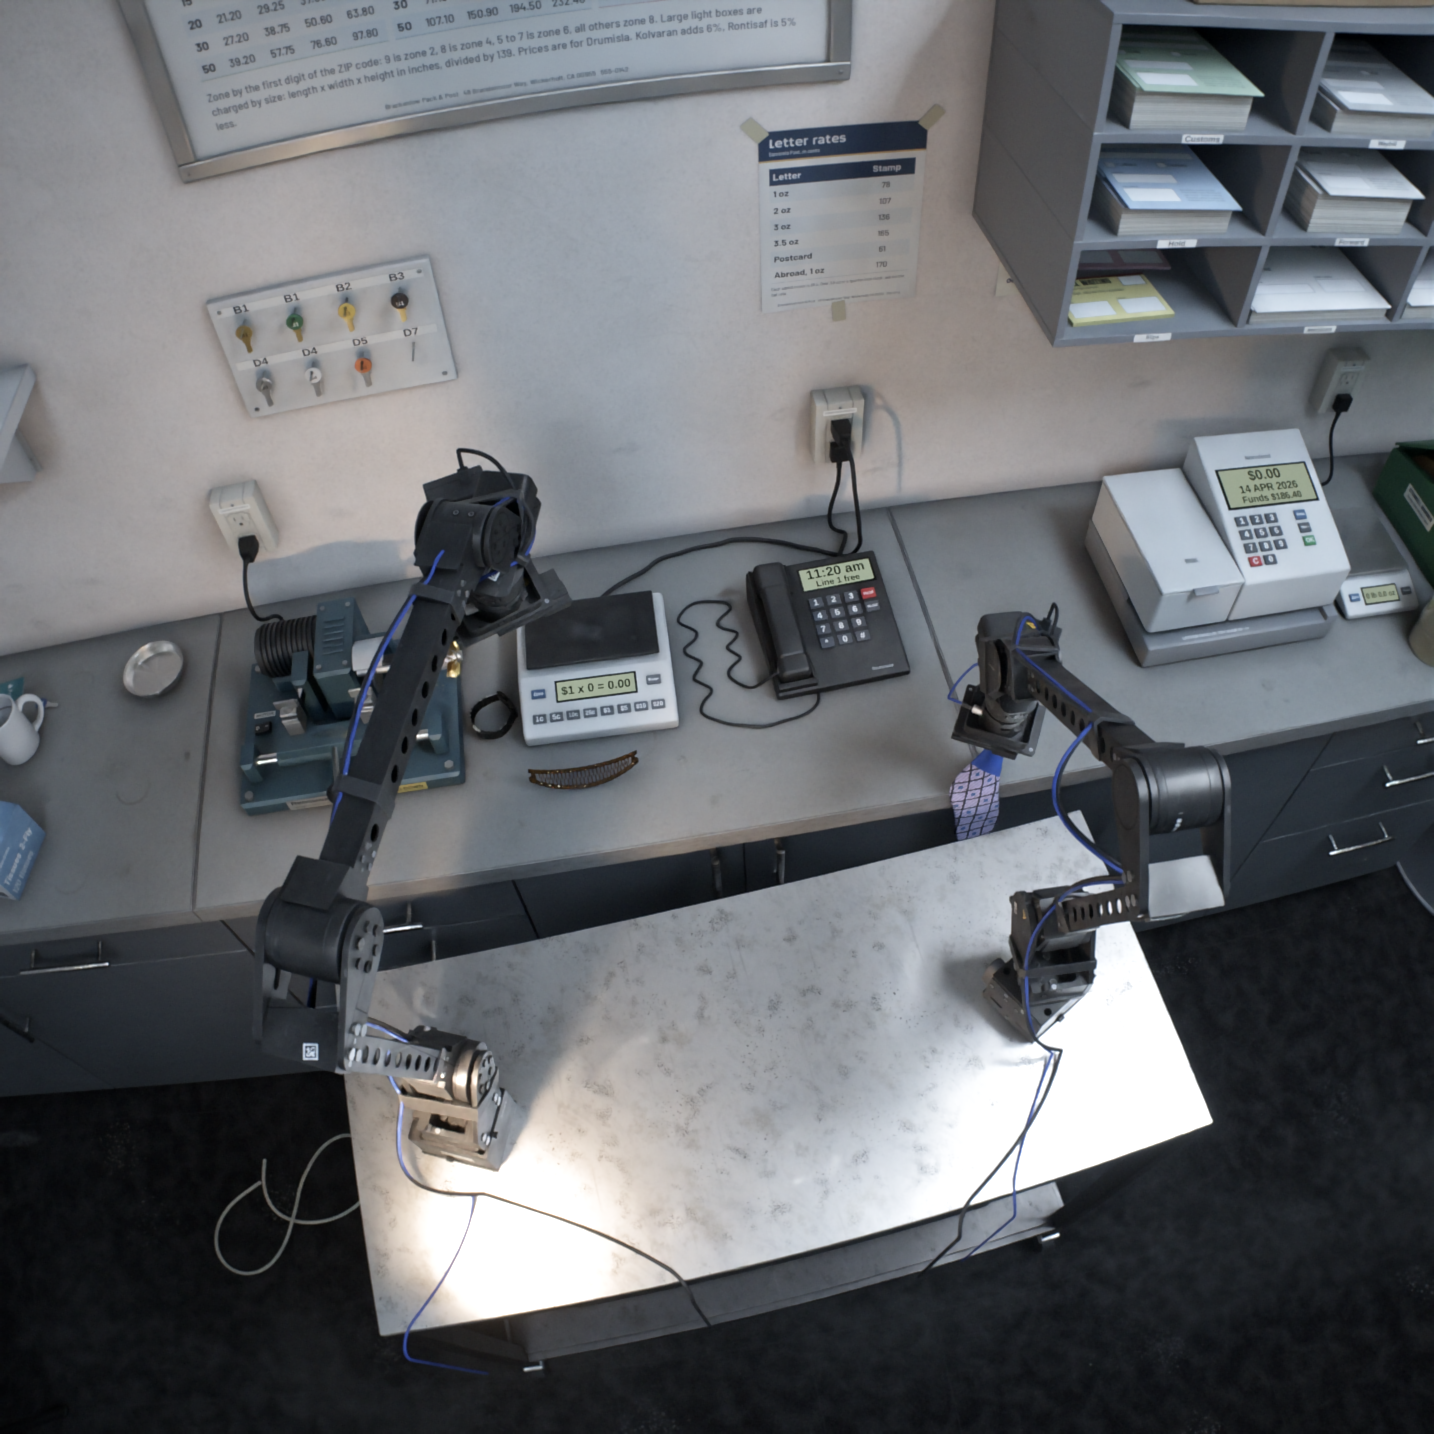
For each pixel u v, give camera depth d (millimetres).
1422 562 1782
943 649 1709
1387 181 1150
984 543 1831
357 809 882
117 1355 1873
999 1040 1331
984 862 1472
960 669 1687
